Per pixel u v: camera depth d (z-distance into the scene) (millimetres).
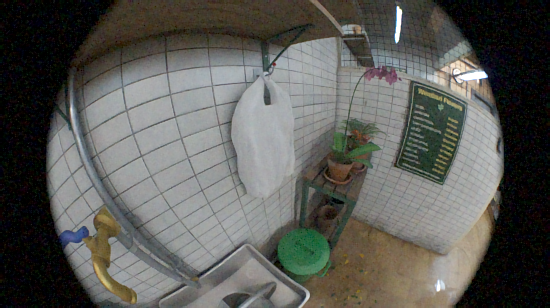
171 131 223
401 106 532
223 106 296
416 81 383
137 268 171
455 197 326
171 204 259
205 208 341
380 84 570
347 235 984
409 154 589
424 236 572
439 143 394
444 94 258
